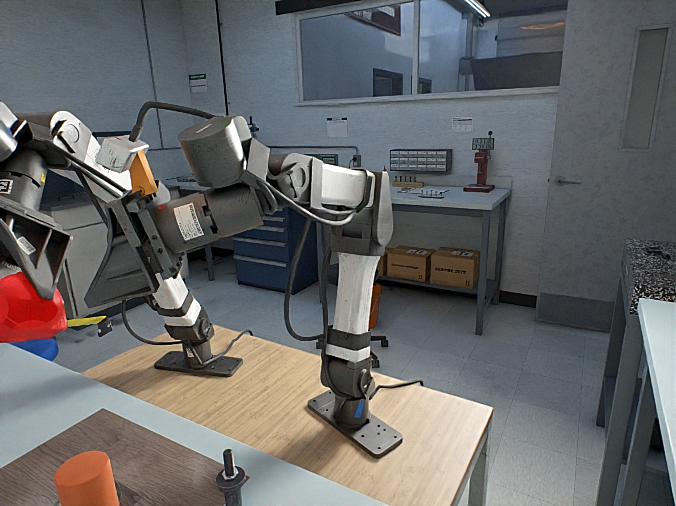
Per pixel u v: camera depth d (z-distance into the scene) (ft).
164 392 3.062
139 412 2.627
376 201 2.328
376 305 9.988
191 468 2.180
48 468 2.207
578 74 8.581
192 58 14.331
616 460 4.933
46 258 1.603
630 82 8.232
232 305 11.674
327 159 12.070
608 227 9.035
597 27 8.250
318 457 2.425
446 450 2.449
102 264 1.477
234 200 1.532
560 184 9.213
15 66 10.300
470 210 9.072
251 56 13.191
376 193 2.326
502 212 10.550
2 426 2.537
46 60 10.854
